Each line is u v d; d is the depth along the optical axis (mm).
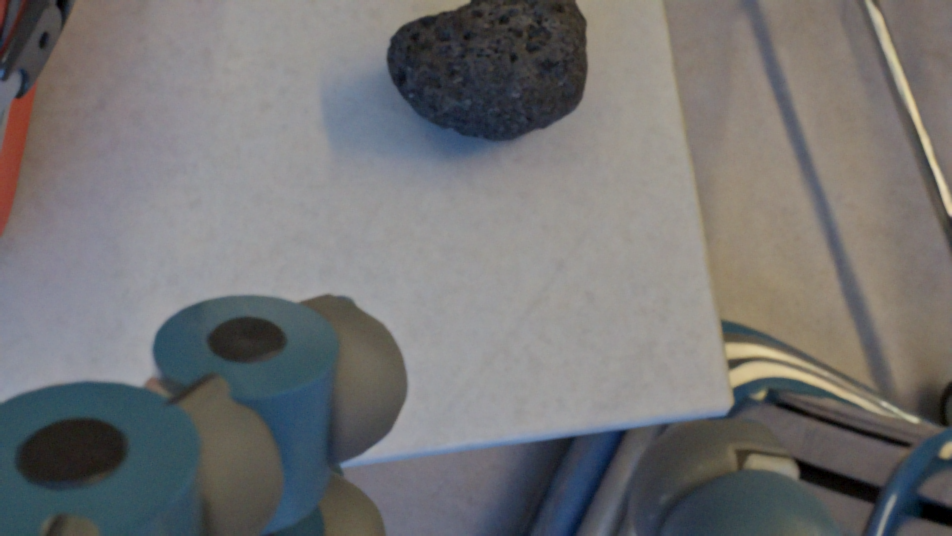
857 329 1118
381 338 114
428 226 311
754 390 846
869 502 663
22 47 238
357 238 308
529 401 306
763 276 1114
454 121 292
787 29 1175
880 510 609
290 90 313
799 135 1152
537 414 306
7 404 90
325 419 107
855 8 1193
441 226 312
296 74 314
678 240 322
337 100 315
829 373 912
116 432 88
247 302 113
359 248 307
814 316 1114
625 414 309
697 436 126
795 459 738
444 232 312
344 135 313
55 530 76
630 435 886
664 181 325
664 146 328
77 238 296
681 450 124
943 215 1004
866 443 678
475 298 309
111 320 293
